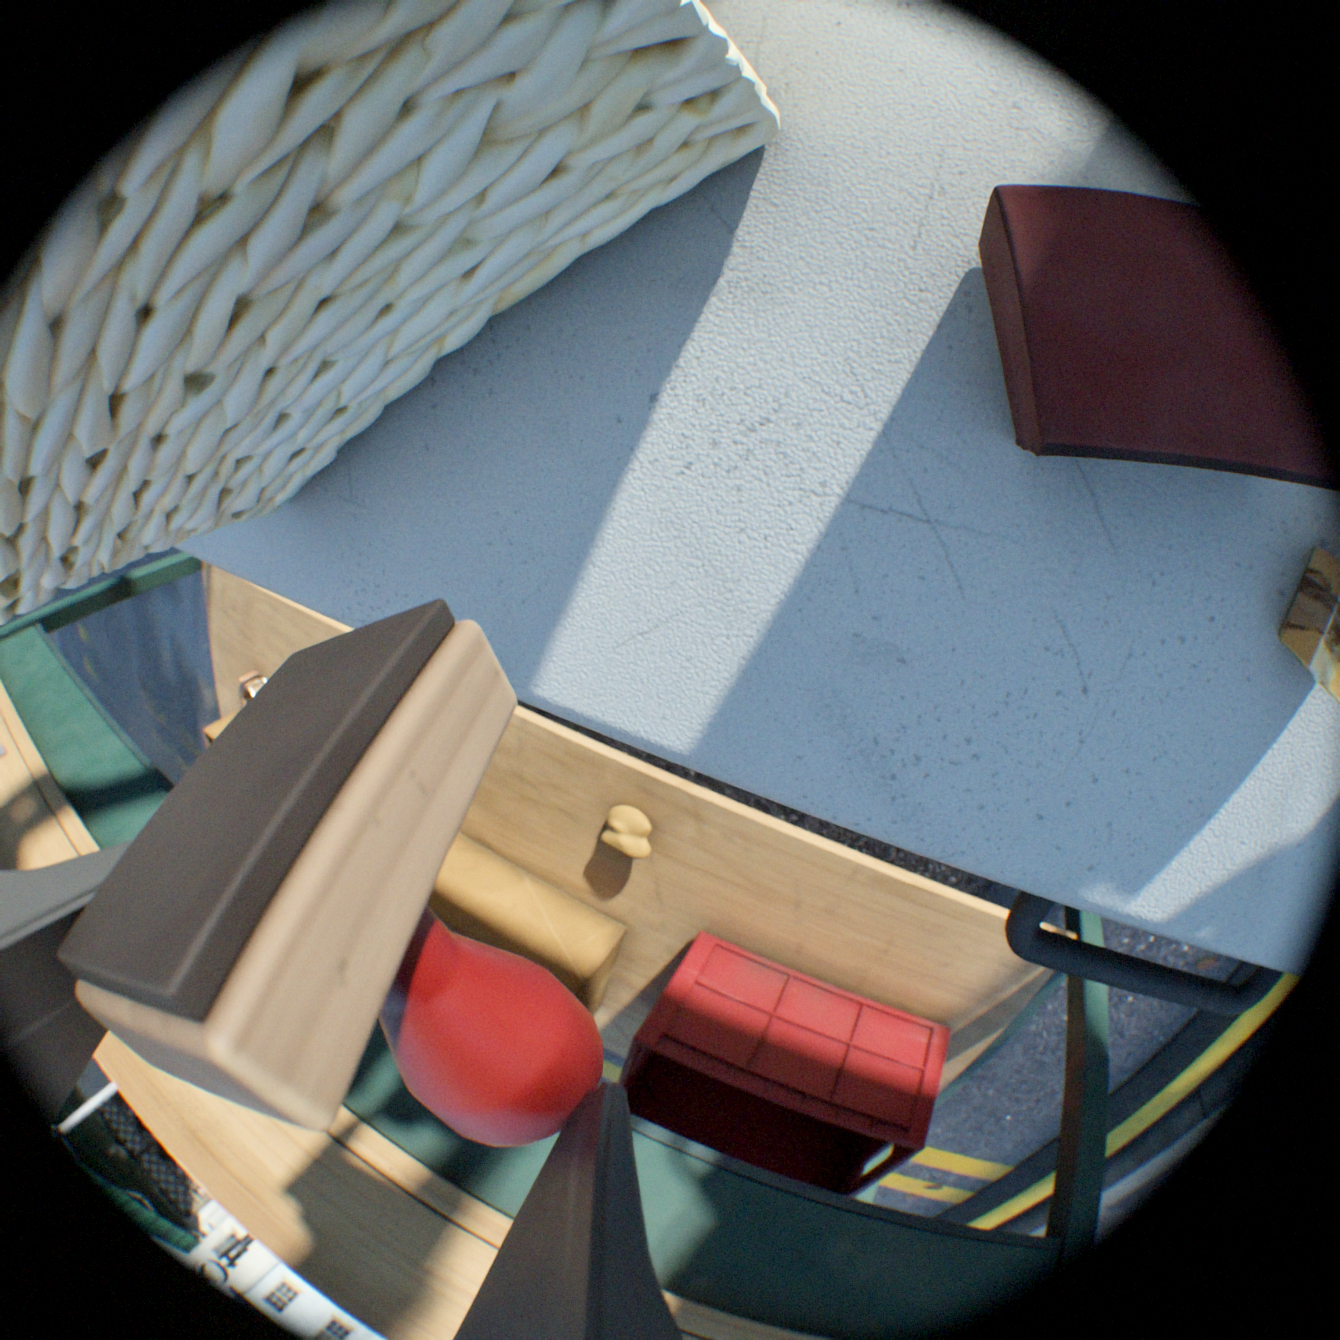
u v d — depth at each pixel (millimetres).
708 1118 882
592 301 167
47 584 142
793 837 776
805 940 826
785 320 148
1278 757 116
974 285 122
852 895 768
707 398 165
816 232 134
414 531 227
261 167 63
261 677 1204
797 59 112
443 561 226
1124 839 150
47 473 98
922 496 149
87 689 725
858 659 173
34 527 111
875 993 807
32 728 620
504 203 109
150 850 51
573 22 63
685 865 868
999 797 166
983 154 105
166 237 64
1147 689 135
